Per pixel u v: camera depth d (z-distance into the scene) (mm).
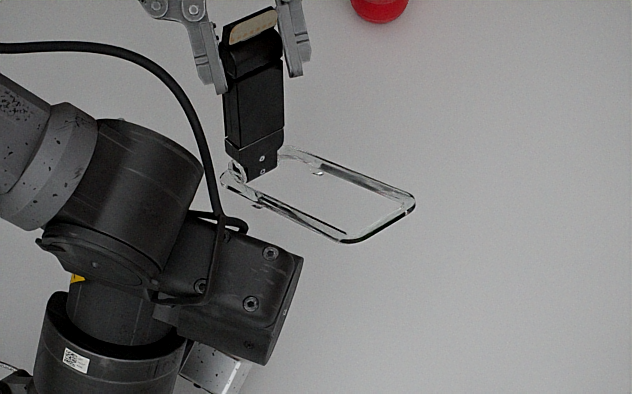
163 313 533
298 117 748
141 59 461
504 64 760
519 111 747
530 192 725
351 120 746
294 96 754
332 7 780
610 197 723
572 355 684
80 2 784
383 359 685
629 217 717
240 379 640
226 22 776
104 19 779
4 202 438
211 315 516
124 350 538
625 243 711
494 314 695
